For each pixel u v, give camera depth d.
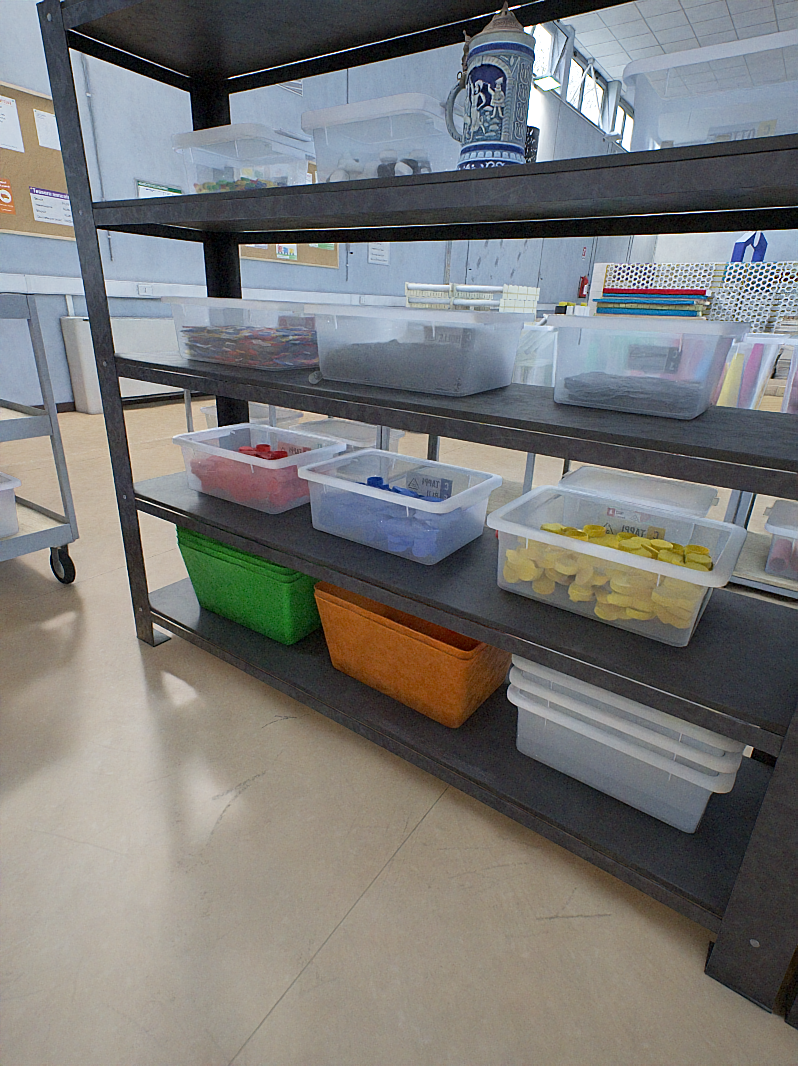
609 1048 0.820
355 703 1.274
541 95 9.837
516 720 1.243
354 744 1.338
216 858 1.059
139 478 3.155
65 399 4.690
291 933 0.942
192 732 1.355
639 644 0.916
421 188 0.821
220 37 1.216
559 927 0.969
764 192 0.801
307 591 1.439
